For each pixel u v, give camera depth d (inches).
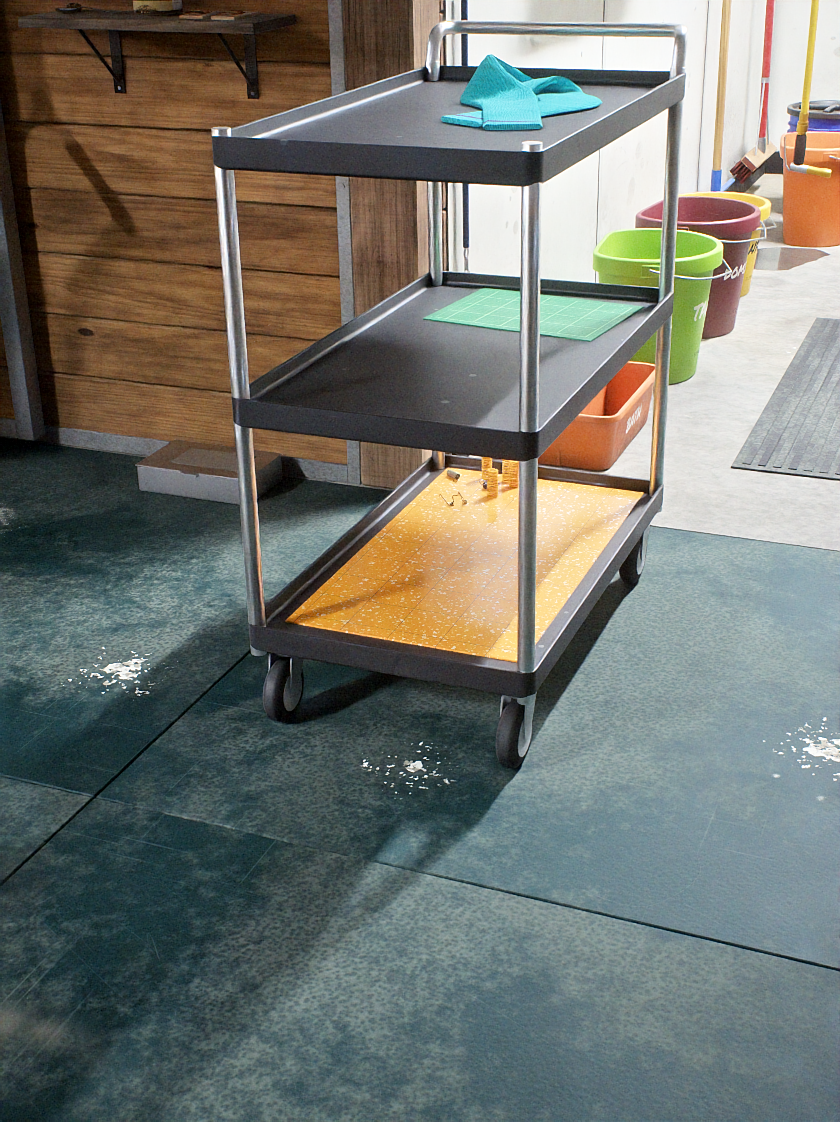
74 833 80.68
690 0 183.49
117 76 119.25
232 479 121.16
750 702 91.75
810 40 179.32
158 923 73.64
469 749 87.48
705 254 142.01
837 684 93.55
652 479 105.61
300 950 71.57
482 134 80.23
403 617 89.62
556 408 79.14
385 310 99.73
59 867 77.97
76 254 127.69
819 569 108.68
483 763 86.09
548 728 89.44
